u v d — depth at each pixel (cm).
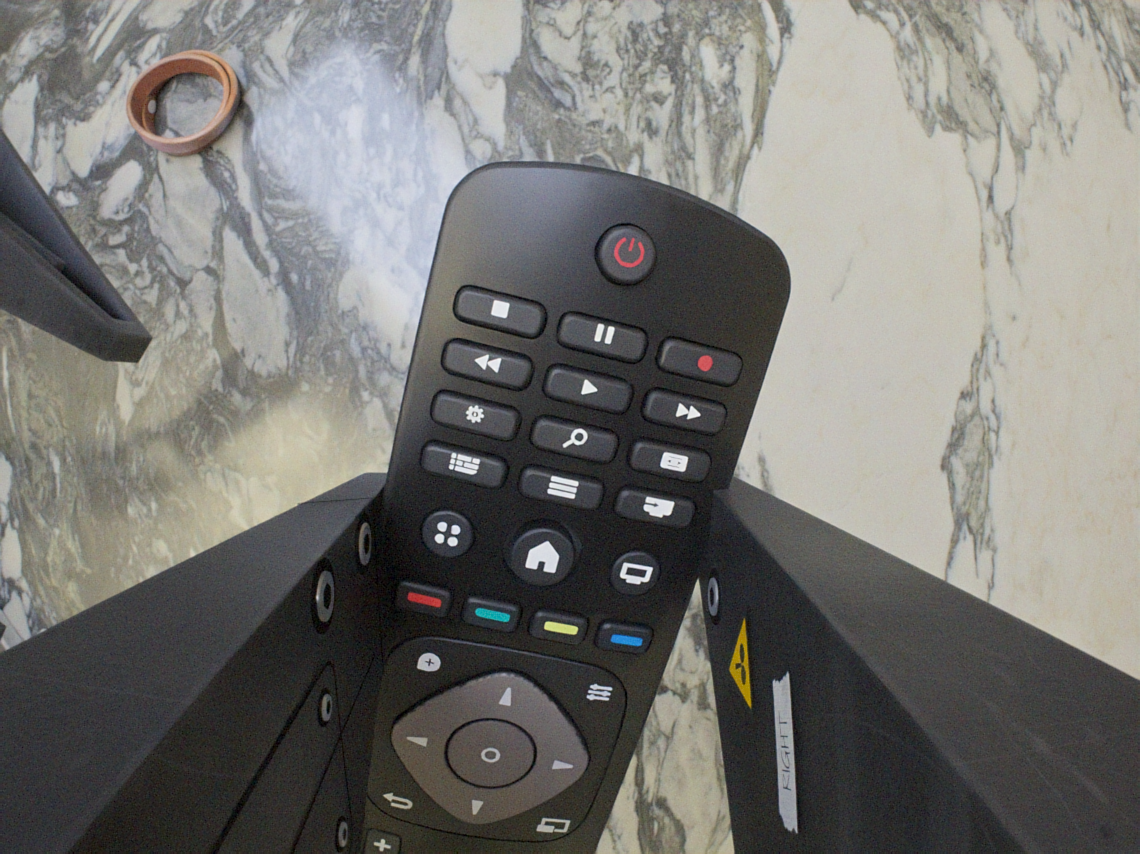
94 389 38.1
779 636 7.4
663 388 10.2
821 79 37.7
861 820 5.1
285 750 6.2
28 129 37.8
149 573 38.3
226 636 5.5
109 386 38.1
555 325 9.6
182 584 6.6
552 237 9.3
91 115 37.8
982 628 5.7
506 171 9.1
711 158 37.8
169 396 38.1
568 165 9.1
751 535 8.5
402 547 10.5
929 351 38.0
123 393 38.1
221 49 37.7
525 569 10.5
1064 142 37.7
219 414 38.1
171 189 37.9
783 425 38.1
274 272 38.0
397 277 38.0
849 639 5.6
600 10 37.7
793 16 37.6
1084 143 37.7
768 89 37.7
